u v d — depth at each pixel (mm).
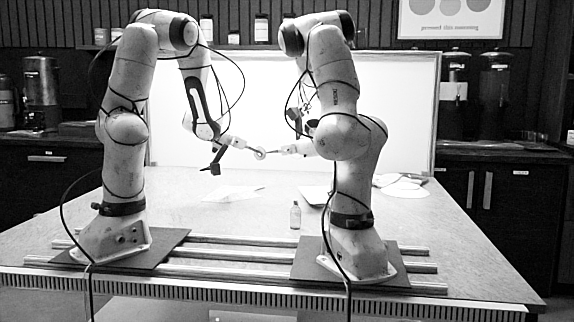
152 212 1628
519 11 2756
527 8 2746
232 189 1956
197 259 1220
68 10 3195
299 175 2247
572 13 2489
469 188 2301
